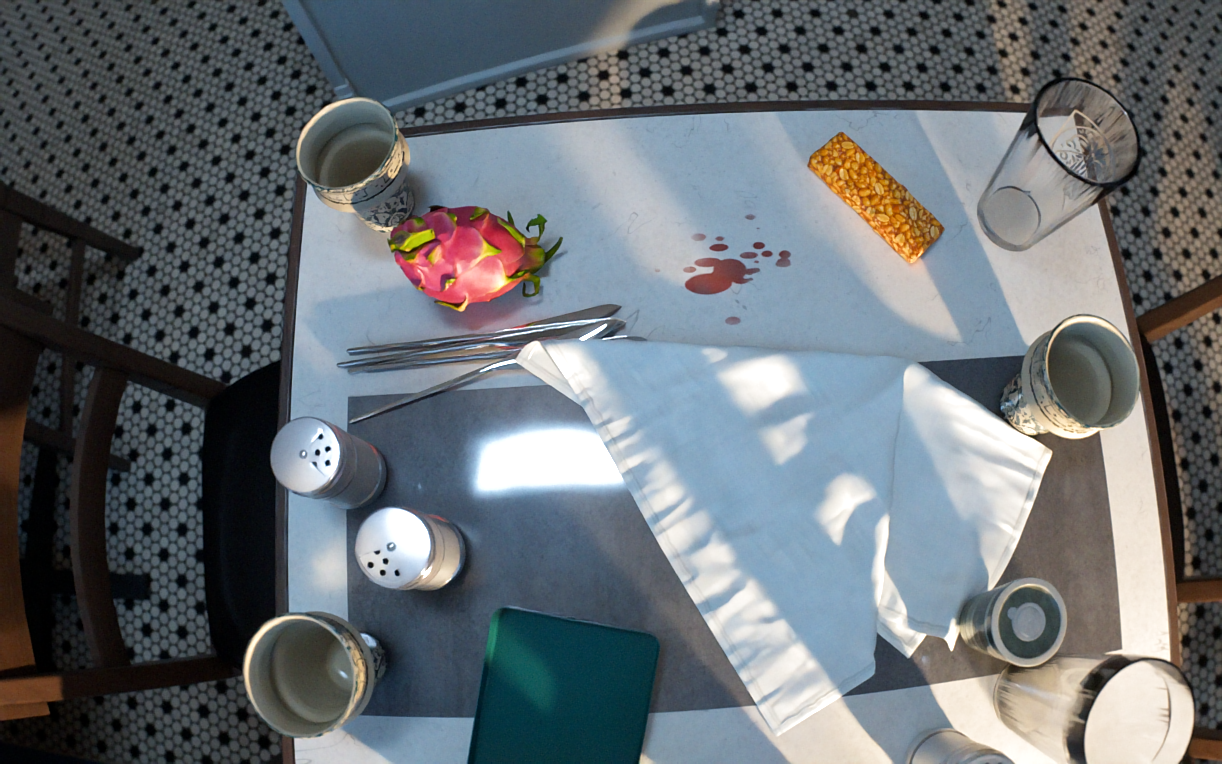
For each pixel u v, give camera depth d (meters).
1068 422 0.470
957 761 0.433
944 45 1.512
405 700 0.543
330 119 0.555
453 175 0.648
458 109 1.520
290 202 1.490
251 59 1.592
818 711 0.528
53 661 1.278
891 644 0.535
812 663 0.534
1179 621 1.193
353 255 0.634
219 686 1.260
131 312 1.452
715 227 0.624
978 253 0.608
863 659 0.530
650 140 0.647
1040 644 0.456
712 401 0.585
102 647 0.692
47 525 1.314
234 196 1.502
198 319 1.438
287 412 0.604
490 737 0.531
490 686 0.538
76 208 1.528
